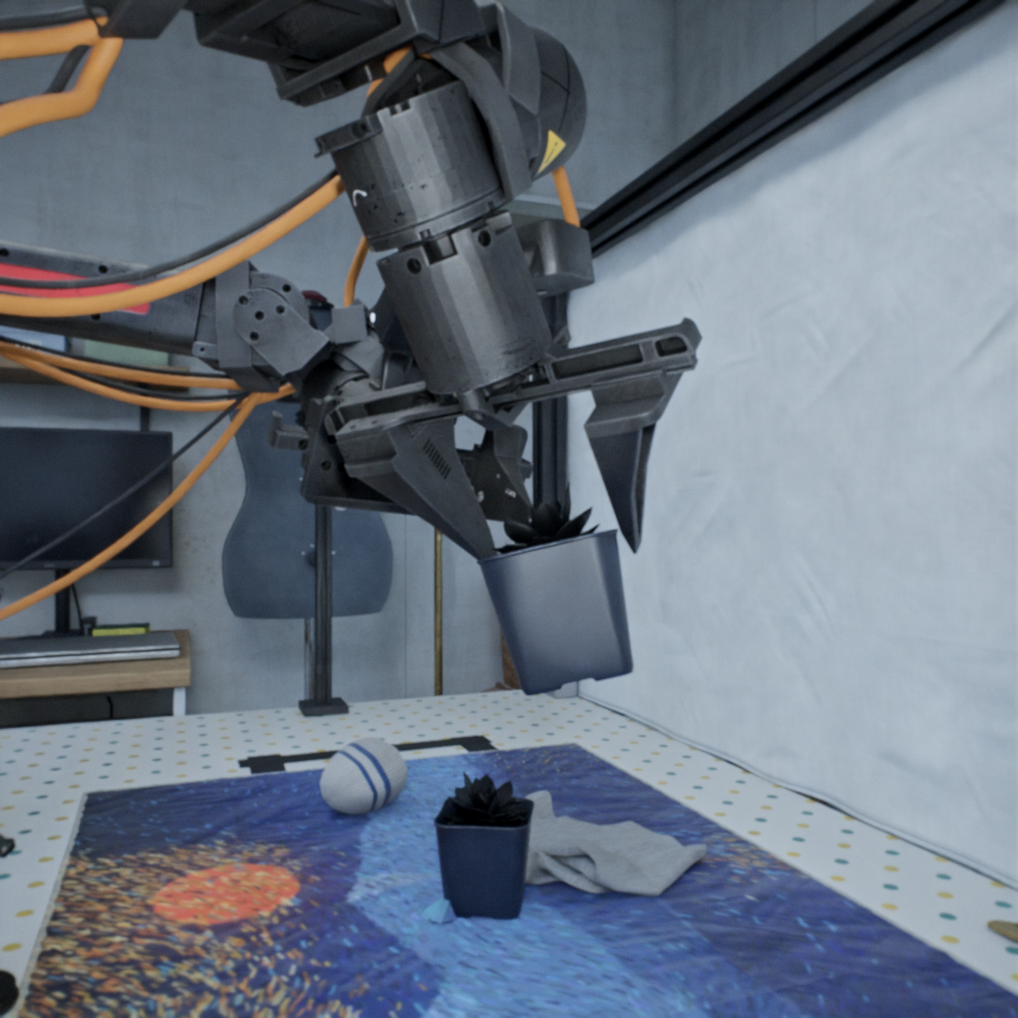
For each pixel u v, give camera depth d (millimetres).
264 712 1189
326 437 471
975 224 654
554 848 631
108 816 772
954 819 672
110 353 1935
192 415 2168
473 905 569
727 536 949
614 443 338
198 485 2172
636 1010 465
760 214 893
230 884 627
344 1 282
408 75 349
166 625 2143
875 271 746
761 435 889
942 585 682
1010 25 627
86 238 2090
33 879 639
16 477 1893
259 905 593
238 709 2199
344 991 484
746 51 2310
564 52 368
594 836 706
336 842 708
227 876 641
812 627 825
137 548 1975
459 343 341
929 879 635
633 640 1150
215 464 2186
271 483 1915
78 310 336
